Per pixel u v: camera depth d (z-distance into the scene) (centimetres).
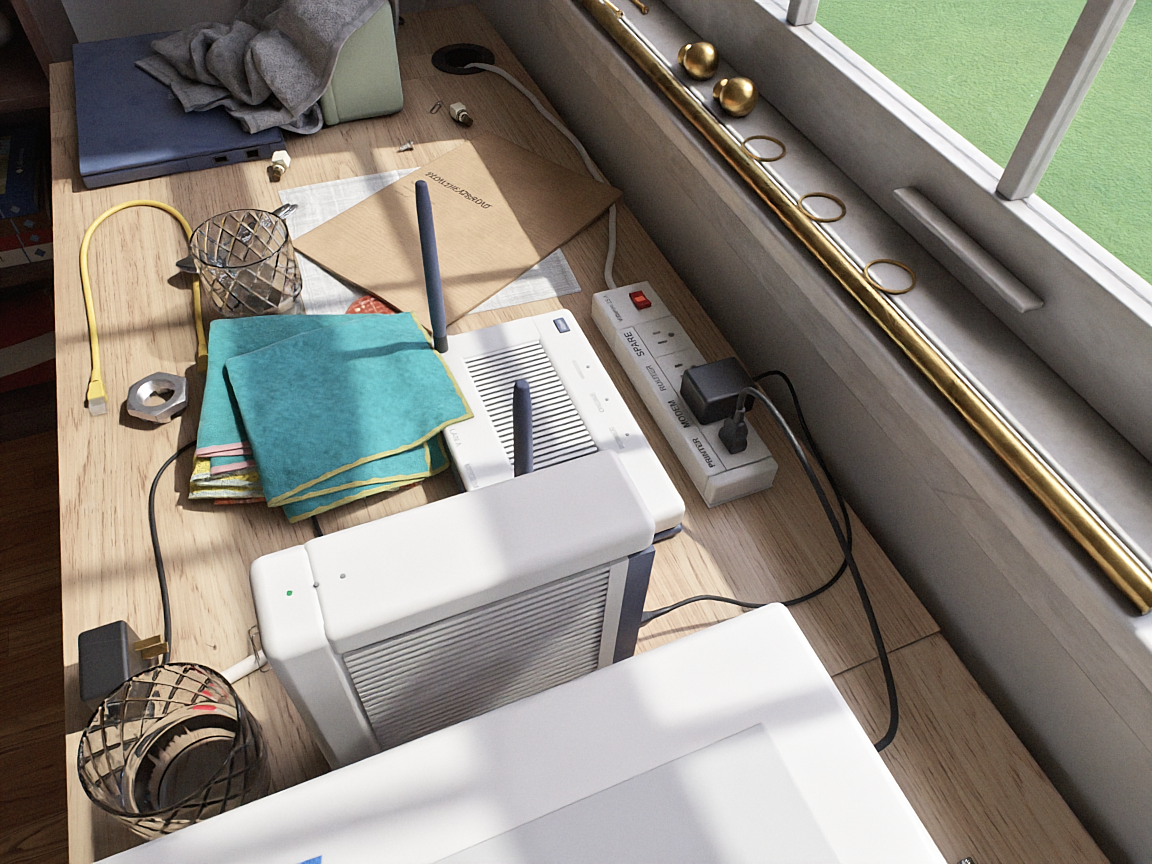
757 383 75.5
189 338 76.6
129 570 61.0
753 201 66.1
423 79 108.6
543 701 39.5
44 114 146.9
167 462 67.0
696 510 66.3
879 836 36.2
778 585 62.2
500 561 38.6
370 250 84.8
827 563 63.6
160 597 59.7
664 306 77.4
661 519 61.5
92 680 51.4
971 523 55.9
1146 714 46.7
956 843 51.0
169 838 35.2
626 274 84.7
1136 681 46.7
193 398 71.9
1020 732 59.1
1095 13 45.9
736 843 35.7
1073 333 52.4
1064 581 46.2
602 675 40.5
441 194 91.5
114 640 53.1
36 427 162.9
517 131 101.3
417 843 35.3
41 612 140.0
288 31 91.7
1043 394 53.6
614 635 48.1
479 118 102.9
